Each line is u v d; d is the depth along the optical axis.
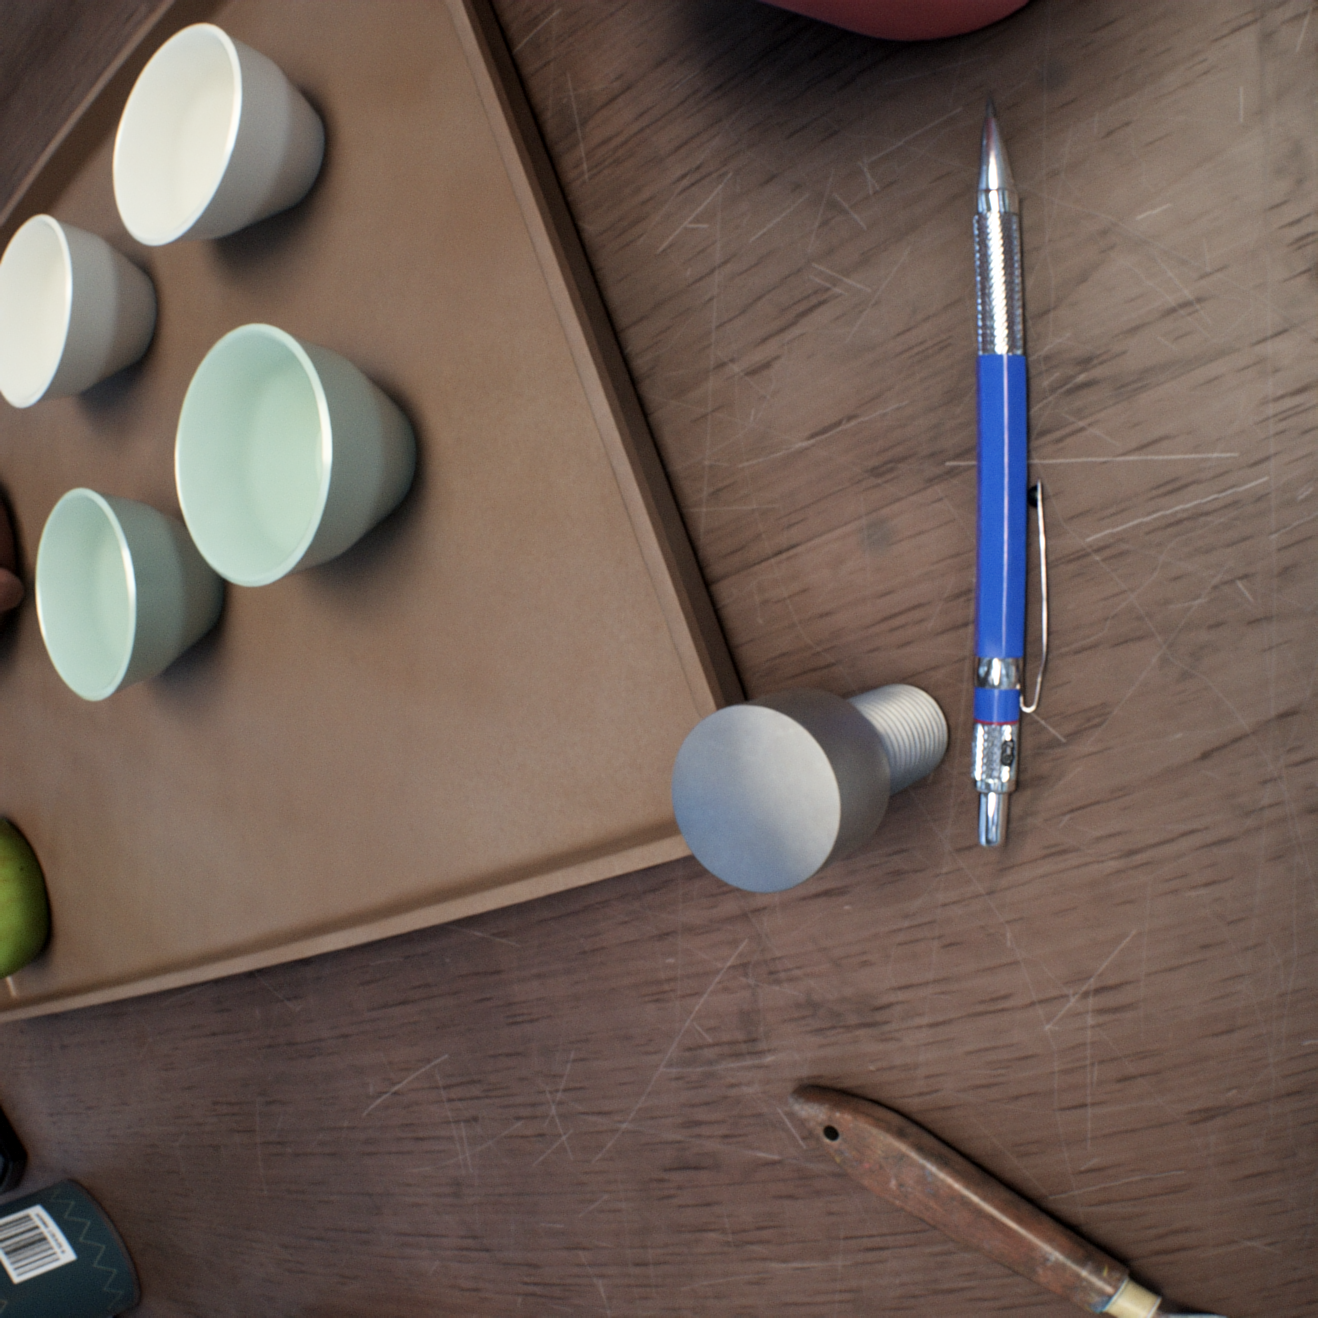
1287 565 0.188
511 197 0.272
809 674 0.245
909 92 0.218
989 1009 0.229
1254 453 0.190
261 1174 0.390
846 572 0.238
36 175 0.376
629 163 0.257
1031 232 0.208
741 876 0.183
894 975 0.241
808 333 0.237
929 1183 0.227
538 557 0.278
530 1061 0.303
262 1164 0.388
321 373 0.257
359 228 0.302
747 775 0.181
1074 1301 0.208
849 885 0.245
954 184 0.215
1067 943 0.219
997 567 0.211
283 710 0.339
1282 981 0.194
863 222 0.227
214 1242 0.423
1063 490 0.211
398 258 0.295
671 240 0.253
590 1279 0.302
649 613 0.262
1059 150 0.202
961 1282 0.237
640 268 0.258
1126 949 0.212
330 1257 0.374
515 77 0.266
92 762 0.412
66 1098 0.485
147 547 0.315
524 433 0.276
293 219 0.317
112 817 0.407
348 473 0.262
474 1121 0.319
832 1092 0.247
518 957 0.301
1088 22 0.195
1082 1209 0.219
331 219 0.308
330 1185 0.365
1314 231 0.177
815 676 0.245
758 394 0.245
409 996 0.328
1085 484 0.209
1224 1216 0.201
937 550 0.227
